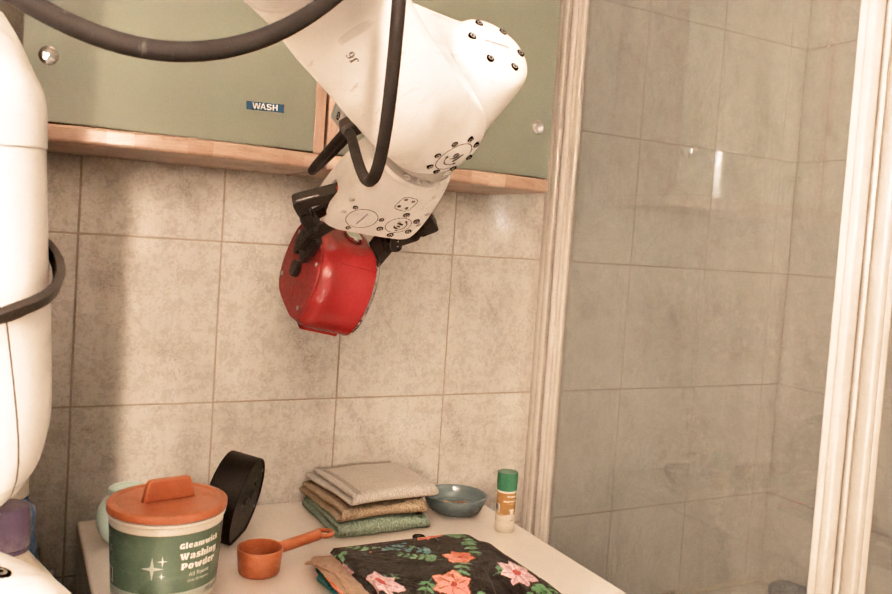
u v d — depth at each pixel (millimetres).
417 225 821
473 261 1465
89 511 1198
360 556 963
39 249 280
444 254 1438
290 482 1338
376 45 504
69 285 1163
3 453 269
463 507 1247
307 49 507
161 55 269
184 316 1240
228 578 989
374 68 510
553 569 1083
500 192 1358
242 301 1279
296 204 774
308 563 1015
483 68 645
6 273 263
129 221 1193
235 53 287
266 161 1069
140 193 1197
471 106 573
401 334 1411
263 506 1253
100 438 1197
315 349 1340
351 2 482
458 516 1264
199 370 1256
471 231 1459
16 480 278
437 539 1048
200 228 1241
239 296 1276
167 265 1223
